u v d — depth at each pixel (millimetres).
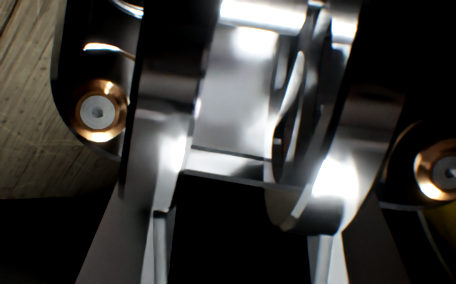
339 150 93
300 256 3002
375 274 113
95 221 2159
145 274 120
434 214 547
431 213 552
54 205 2023
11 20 428
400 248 3206
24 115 481
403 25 86
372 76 88
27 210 1975
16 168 513
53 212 2041
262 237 2736
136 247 119
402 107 89
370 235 120
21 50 442
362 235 120
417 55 87
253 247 2763
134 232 121
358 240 119
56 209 2039
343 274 116
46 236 2071
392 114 90
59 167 534
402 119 91
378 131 91
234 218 2546
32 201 1959
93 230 2191
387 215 3059
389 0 85
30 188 535
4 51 437
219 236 2589
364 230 121
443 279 3432
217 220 2501
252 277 2935
